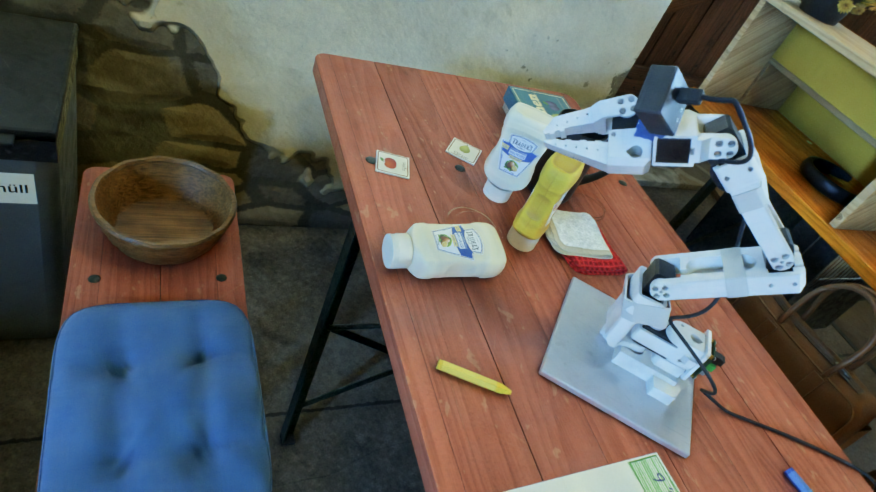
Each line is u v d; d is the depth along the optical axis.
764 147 1.429
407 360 0.618
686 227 2.603
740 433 0.706
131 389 0.765
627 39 1.665
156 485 0.692
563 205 0.938
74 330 0.800
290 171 1.642
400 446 1.393
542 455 0.590
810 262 1.913
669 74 0.462
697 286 0.607
